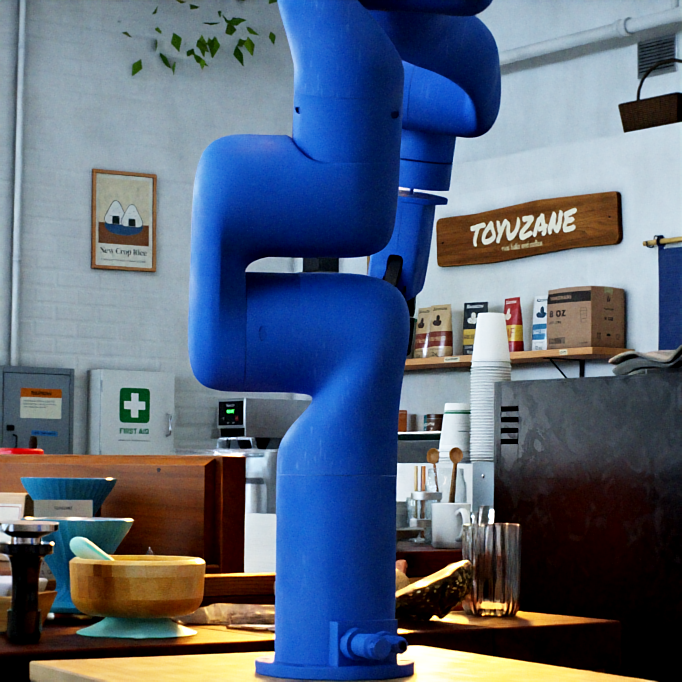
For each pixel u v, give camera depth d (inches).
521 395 100.56
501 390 101.87
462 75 68.36
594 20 342.03
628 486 93.89
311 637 57.89
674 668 90.80
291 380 58.90
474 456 170.55
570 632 79.15
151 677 57.37
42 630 72.81
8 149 333.58
